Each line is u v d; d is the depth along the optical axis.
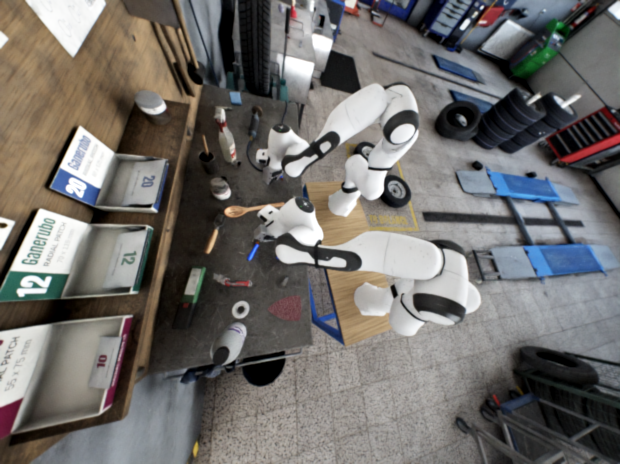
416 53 4.228
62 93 0.320
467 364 1.837
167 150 0.474
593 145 3.582
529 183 3.287
